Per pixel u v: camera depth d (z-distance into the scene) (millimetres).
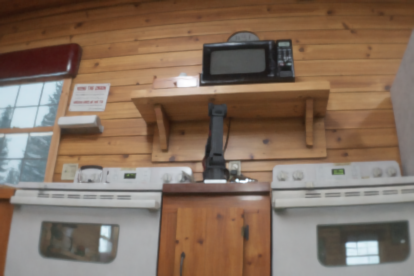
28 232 1829
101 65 3051
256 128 2597
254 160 2534
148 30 3112
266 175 2481
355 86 2619
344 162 2424
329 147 2481
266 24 2945
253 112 2541
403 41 2696
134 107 2843
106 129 2810
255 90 2326
